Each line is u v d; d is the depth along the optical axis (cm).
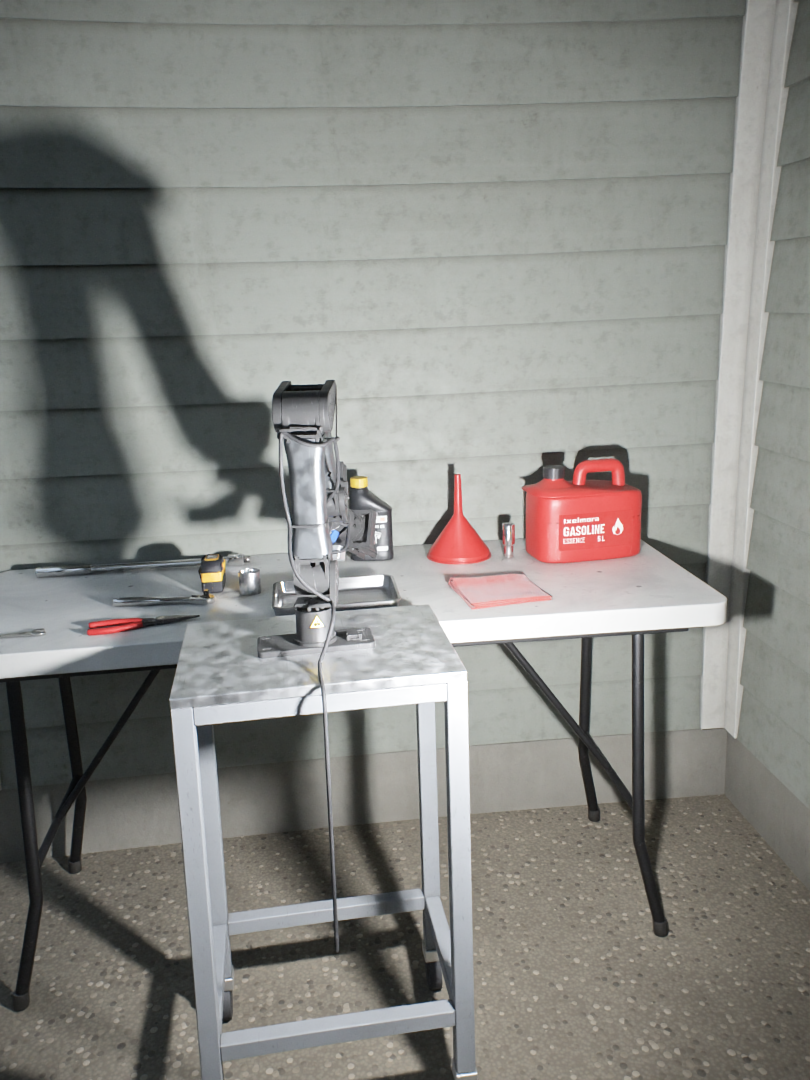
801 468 204.5
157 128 198.5
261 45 196.9
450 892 150.1
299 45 197.7
